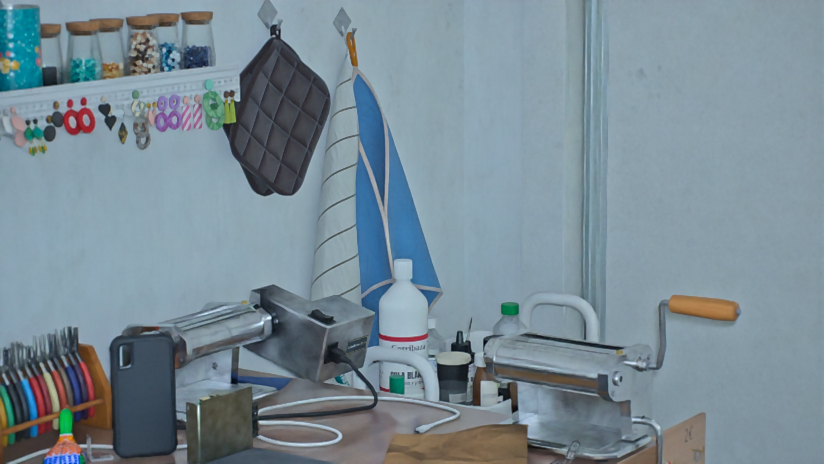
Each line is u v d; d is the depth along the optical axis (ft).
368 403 9.116
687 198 11.019
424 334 10.028
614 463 8.163
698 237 11.016
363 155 10.407
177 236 9.560
